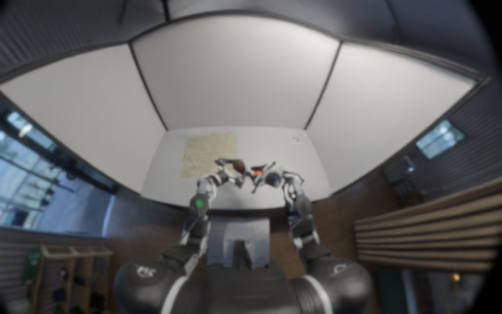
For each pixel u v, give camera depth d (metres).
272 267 0.130
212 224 0.703
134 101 0.495
